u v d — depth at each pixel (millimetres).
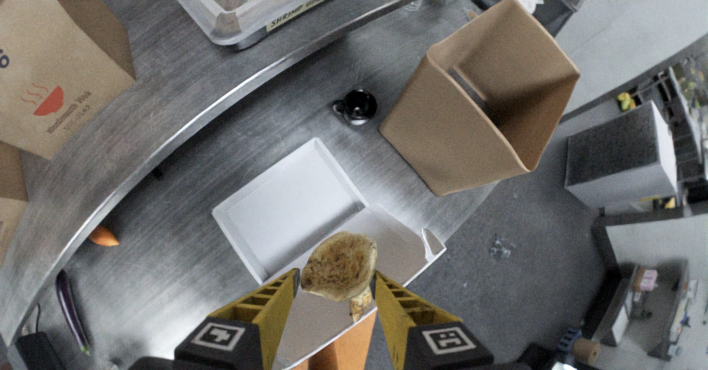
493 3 660
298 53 288
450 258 1327
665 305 662
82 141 233
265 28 258
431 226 477
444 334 66
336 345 1168
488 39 424
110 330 359
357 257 162
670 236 730
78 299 358
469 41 423
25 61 105
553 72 349
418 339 65
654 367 434
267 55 278
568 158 1528
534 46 348
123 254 402
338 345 1169
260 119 485
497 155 276
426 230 276
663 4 317
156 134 247
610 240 1316
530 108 427
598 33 767
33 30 94
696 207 509
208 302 408
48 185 213
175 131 250
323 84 513
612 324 910
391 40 554
